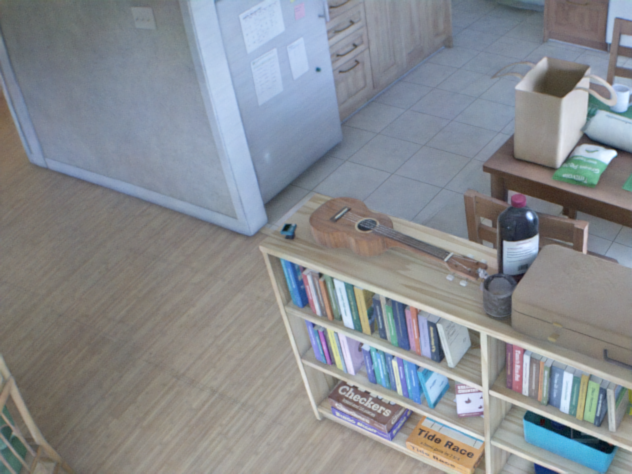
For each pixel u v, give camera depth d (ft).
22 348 9.902
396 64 14.315
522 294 5.879
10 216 12.179
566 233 6.962
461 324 6.271
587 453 7.133
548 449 7.431
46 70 10.722
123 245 11.425
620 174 8.505
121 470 8.577
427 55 15.620
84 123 11.410
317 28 11.113
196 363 9.734
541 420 7.631
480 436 7.576
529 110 8.055
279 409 9.252
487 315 6.251
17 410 9.134
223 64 9.293
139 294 10.635
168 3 8.353
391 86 14.793
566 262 6.141
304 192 12.279
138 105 10.316
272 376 9.604
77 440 8.845
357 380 8.015
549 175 8.451
